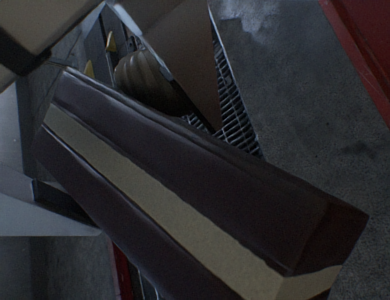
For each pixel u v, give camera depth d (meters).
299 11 1.248
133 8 0.076
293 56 1.256
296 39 1.251
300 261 0.064
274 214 0.067
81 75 0.126
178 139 0.088
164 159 0.090
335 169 1.112
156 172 0.091
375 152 1.023
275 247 0.066
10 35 0.060
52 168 0.125
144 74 0.123
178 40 0.090
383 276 0.994
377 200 1.013
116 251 2.004
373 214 1.019
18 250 3.229
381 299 0.998
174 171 0.087
